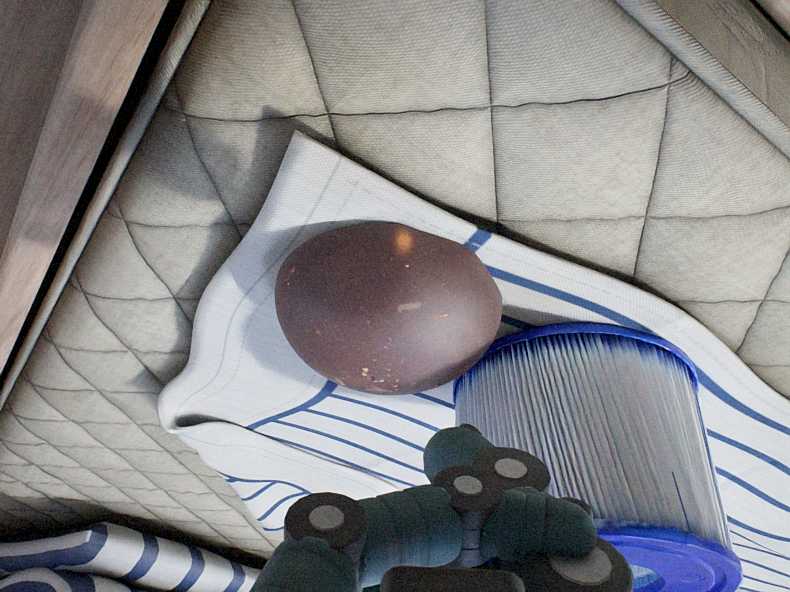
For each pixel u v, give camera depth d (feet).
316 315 0.786
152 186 0.827
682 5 0.658
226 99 0.692
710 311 0.895
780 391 1.041
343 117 0.689
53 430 1.593
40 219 0.743
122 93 0.589
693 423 0.866
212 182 0.799
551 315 0.900
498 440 0.868
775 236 0.769
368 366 0.805
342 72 0.639
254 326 1.011
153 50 1.162
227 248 0.897
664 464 0.798
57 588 2.090
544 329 0.908
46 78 0.724
